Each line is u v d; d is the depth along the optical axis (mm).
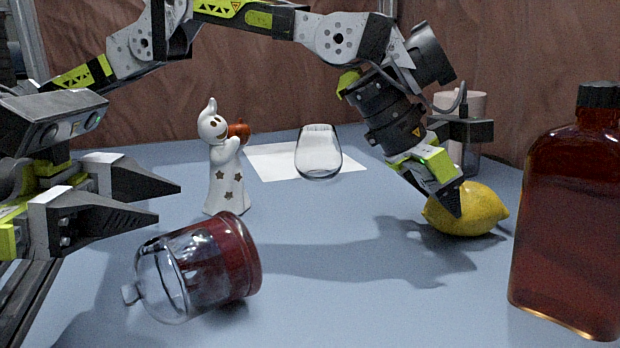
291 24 486
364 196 715
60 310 444
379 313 416
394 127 498
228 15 502
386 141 510
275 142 1111
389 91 493
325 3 1166
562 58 705
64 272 518
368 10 1213
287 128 1253
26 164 313
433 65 463
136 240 594
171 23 526
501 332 382
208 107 627
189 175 871
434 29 1044
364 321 405
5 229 251
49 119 282
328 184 781
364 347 371
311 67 1216
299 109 1251
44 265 476
